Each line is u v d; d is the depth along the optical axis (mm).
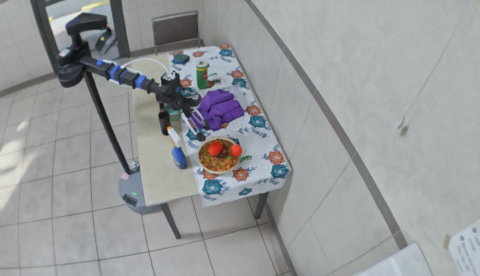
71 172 2031
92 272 1583
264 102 1630
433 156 578
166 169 1337
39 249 1574
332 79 937
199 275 1712
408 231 694
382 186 790
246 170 1384
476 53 401
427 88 558
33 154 2064
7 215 1654
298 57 1129
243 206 2065
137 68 1764
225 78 1770
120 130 2354
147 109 1554
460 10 403
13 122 2241
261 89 1631
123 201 1961
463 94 460
